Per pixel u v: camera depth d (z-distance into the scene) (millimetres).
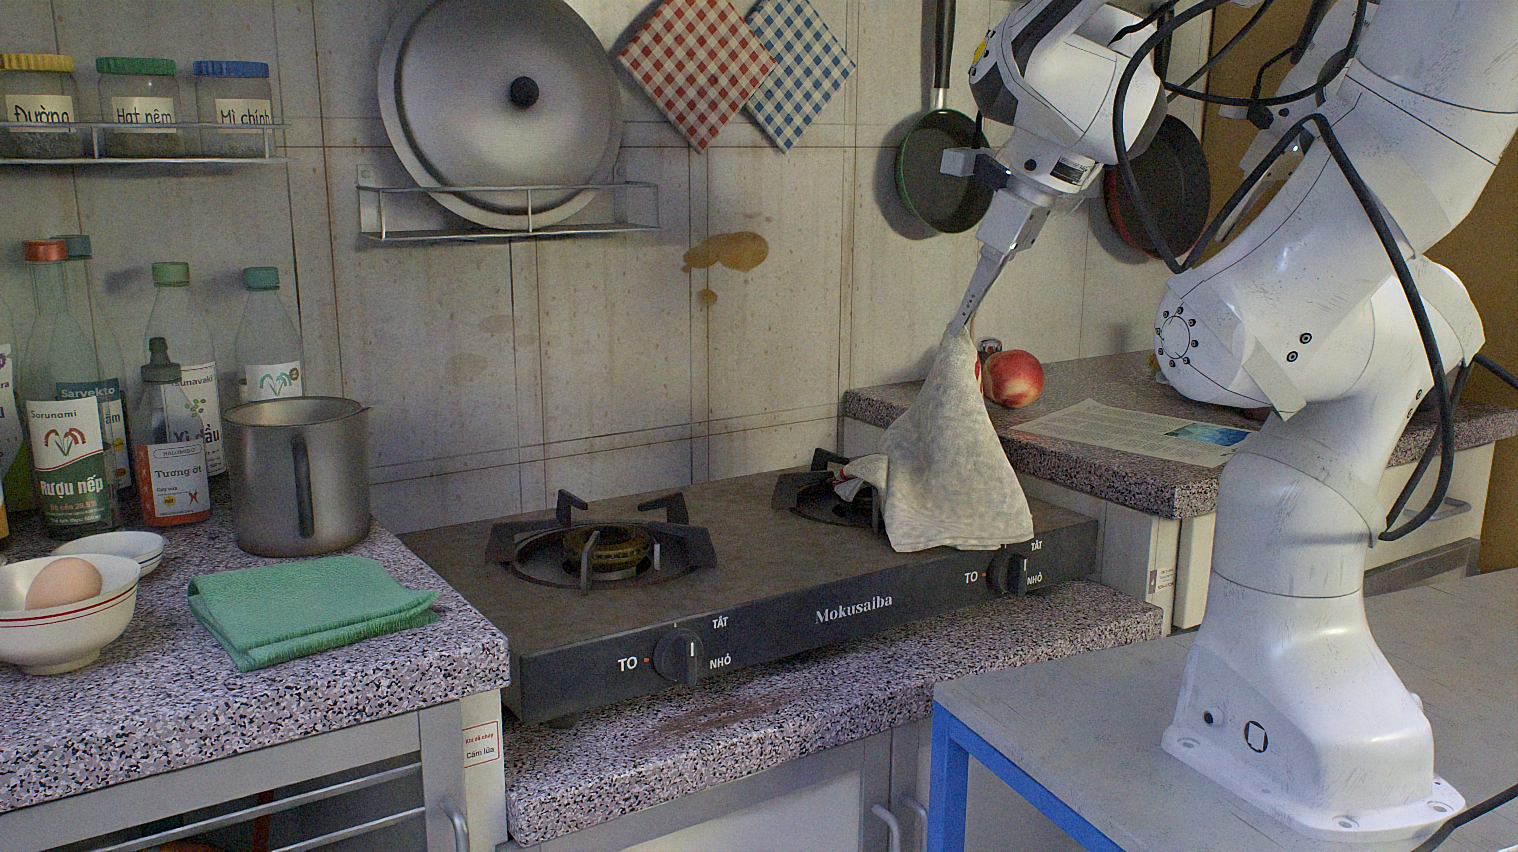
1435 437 935
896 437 1431
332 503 1110
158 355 1161
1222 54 1225
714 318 1703
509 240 1515
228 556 1109
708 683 1189
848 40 1730
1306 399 882
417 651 911
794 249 1753
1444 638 1184
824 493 1551
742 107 1658
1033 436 1574
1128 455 1485
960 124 1836
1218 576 949
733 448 1766
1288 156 1671
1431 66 746
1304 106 1607
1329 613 906
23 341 1252
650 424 1681
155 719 806
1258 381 843
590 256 1580
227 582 971
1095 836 886
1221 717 934
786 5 1640
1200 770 931
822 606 1204
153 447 1163
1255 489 909
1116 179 2062
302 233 1380
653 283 1639
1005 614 1366
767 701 1153
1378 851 830
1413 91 760
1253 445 939
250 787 858
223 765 844
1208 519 1413
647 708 1137
